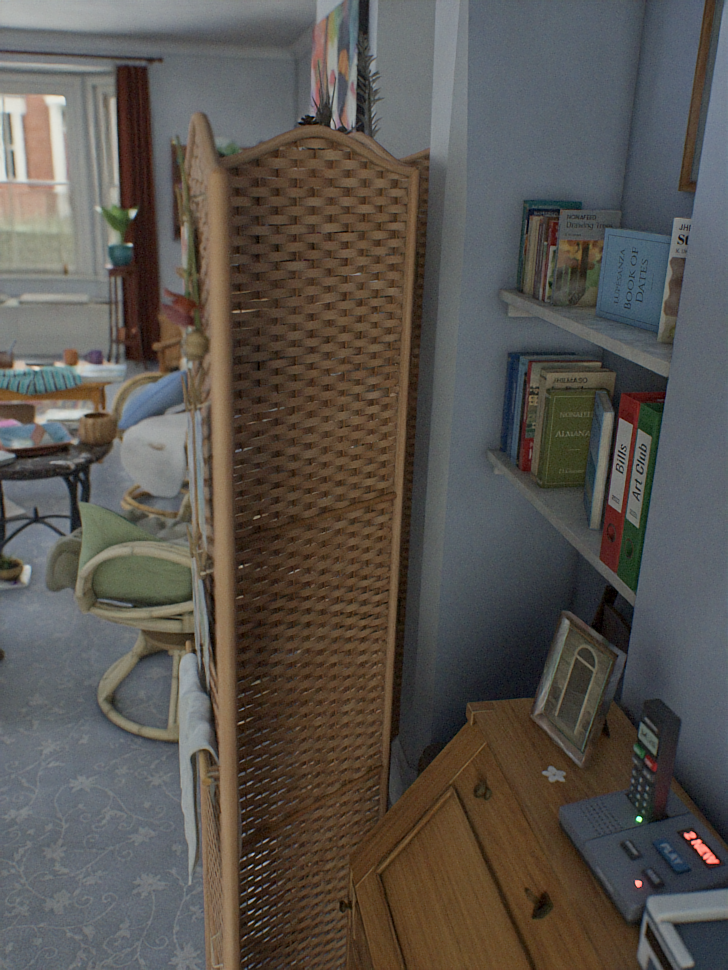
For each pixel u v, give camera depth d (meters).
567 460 1.938
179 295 0.886
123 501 4.669
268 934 1.715
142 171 7.540
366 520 1.595
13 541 4.322
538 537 2.313
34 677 3.230
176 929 2.211
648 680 1.343
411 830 1.311
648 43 1.922
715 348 1.147
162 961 2.123
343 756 1.722
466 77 1.914
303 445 1.445
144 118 7.426
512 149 1.979
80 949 2.147
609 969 0.930
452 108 1.952
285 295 1.339
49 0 5.478
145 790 2.683
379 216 1.421
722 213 1.123
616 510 1.543
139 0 5.348
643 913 0.976
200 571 1.070
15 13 6.090
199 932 2.205
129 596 2.825
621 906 0.988
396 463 1.601
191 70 7.426
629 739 1.302
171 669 3.309
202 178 0.956
